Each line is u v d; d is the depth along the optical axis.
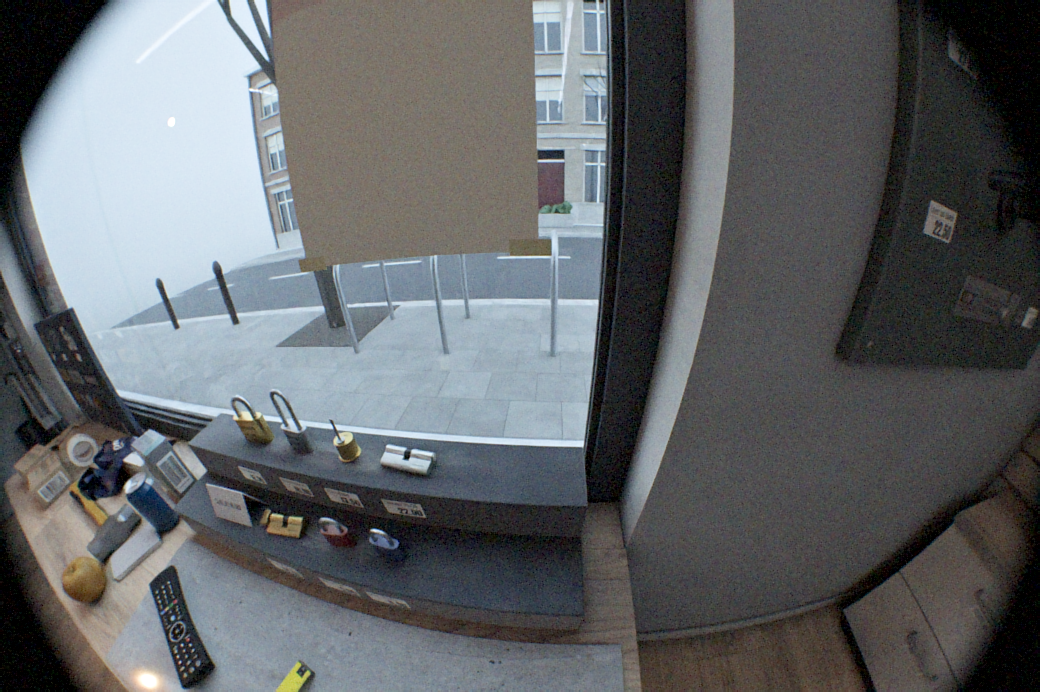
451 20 0.199
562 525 0.350
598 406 0.399
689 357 0.251
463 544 0.358
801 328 0.216
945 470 0.299
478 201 0.294
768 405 0.260
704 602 0.547
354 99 0.241
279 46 0.201
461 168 0.278
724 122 0.158
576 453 0.398
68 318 0.348
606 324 0.340
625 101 0.219
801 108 0.133
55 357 0.459
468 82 0.232
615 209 0.276
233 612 0.281
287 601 0.316
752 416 0.268
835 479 0.313
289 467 0.371
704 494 0.334
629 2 0.165
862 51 0.095
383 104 0.244
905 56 0.079
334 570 0.313
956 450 0.272
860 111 0.120
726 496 0.335
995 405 0.214
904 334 0.179
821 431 0.271
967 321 0.154
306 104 0.241
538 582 0.314
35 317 0.415
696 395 0.262
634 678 0.255
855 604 0.526
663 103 0.209
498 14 0.195
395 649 0.286
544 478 0.365
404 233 0.316
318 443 0.415
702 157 0.198
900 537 0.427
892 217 0.141
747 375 0.246
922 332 0.174
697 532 0.381
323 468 0.374
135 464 0.401
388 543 0.323
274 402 0.364
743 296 0.211
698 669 0.610
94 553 0.244
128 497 0.302
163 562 0.310
